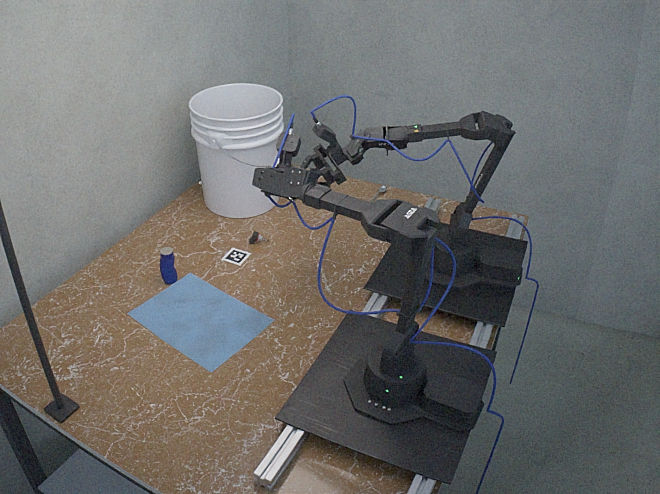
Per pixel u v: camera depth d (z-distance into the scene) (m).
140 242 1.780
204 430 1.108
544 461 1.632
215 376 1.255
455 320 1.362
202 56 2.144
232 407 1.166
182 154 2.121
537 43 2.066
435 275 1.461
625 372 1.923
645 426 1.658
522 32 2.088
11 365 1.280
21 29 1.458
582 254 2.177
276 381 1.232
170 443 1.076
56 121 1.599
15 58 1.454
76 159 1.681
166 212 1.939
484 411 1.894
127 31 1.796
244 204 1.863
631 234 2.034
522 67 2.126
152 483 0.981
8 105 1.453
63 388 1.218
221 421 1.130
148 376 1.259
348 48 2.530
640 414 1.714
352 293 1.504
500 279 1.408
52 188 1.614
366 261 1.630
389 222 0.991
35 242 1.578
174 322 1.434
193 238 1.791
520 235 1.663
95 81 1.709
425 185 2.515
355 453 1.027
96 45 1.693
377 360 1.119
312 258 1.663
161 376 1.259
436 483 0.933
